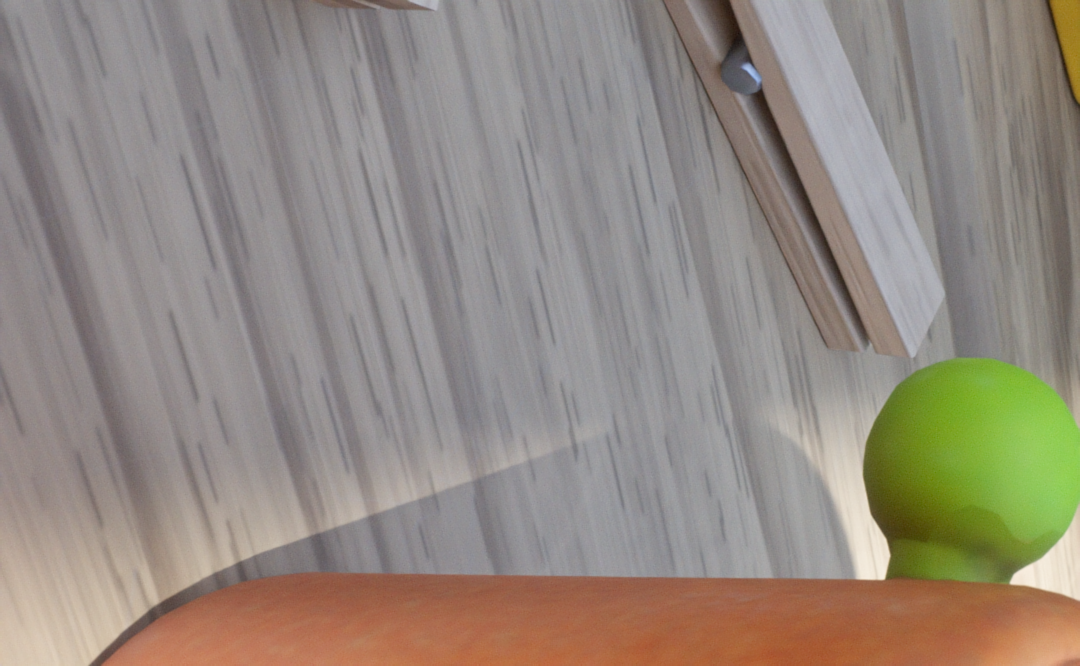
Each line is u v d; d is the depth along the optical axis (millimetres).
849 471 271
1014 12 294
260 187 191
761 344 254
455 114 209
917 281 258
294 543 198
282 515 196
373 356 204
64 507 177
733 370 250
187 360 186
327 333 199
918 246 258
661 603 159
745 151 245
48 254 174
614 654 152
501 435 219
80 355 177
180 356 185
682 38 236
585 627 157
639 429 237
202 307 187
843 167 243
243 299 190
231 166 188
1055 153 307
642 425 237
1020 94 297
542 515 225
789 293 257
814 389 263
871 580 160
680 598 159
